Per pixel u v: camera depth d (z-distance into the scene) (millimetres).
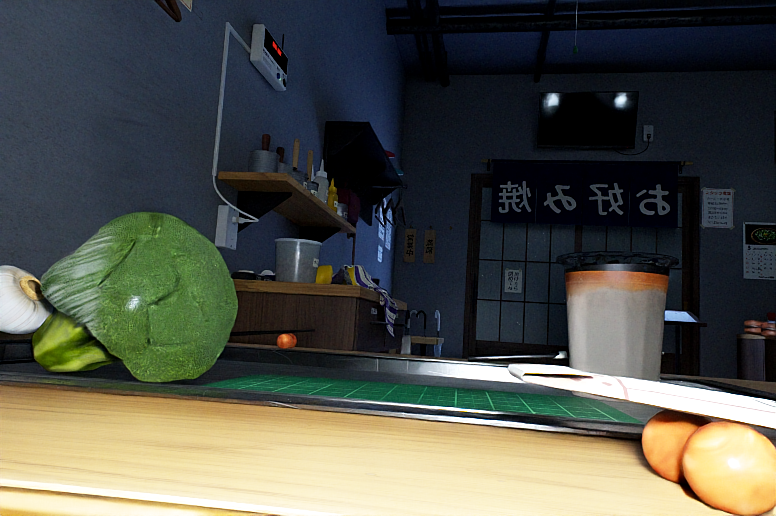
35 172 1004
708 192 4508
